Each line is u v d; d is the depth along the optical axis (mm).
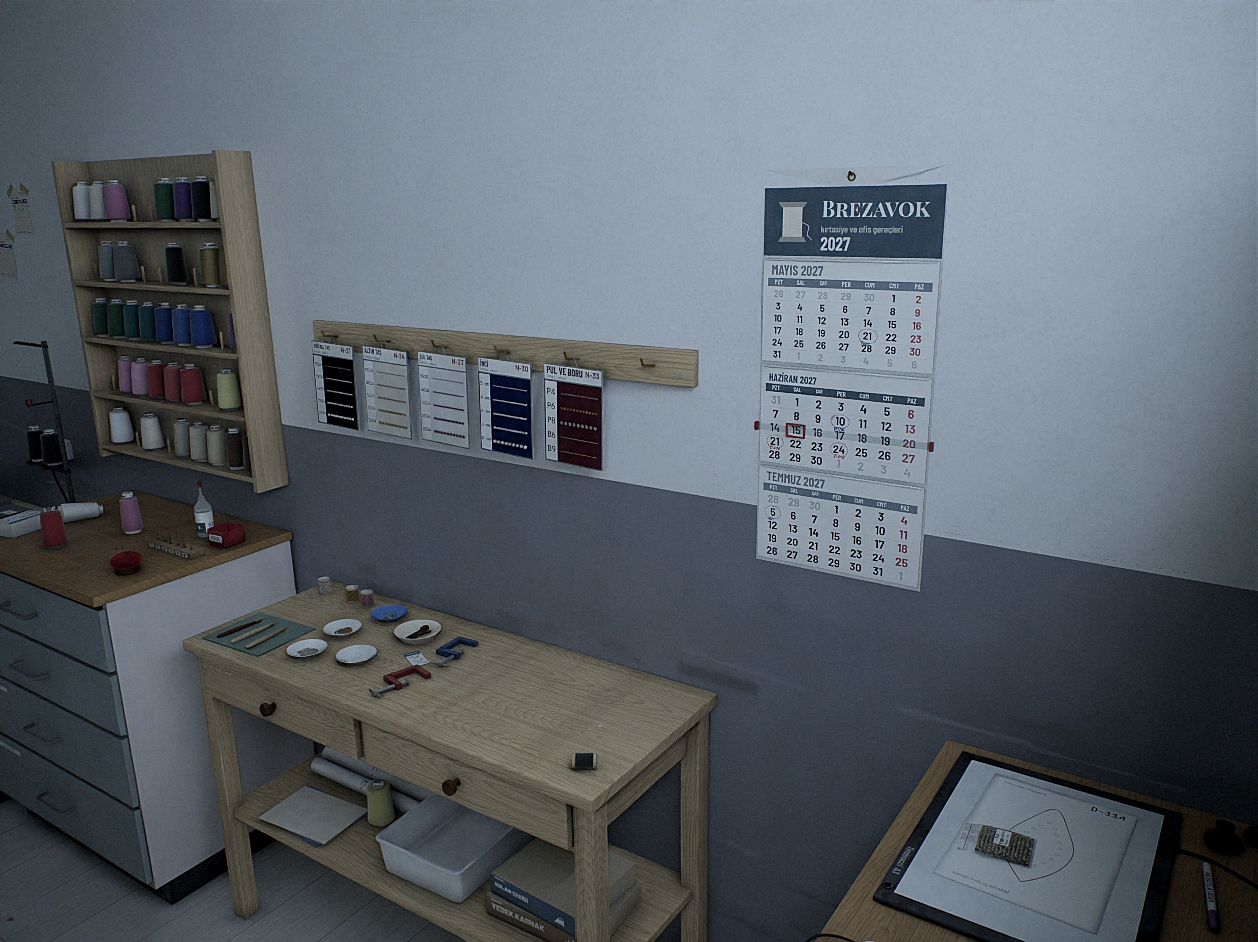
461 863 2220
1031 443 1563
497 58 1964
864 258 1641
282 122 2359
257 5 2312
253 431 2566
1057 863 1376
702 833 2094
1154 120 1367
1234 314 1369
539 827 1772
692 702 1991
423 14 2042
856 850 1932
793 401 1774
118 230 2844
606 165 1881
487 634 2320
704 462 1916
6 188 3156
